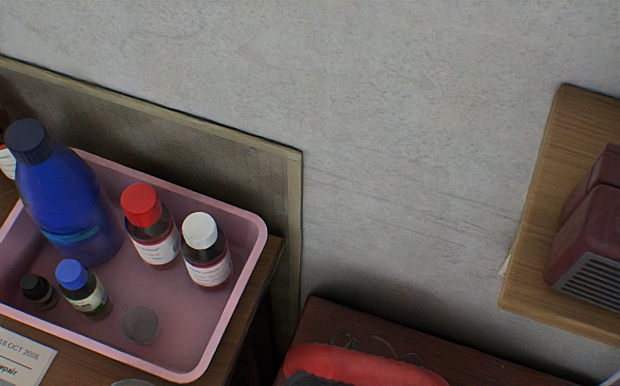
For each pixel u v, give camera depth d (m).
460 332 1.000
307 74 0.584
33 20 0.651
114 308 0.809
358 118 0.615
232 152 0.734
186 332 0.800
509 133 0.563
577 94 0.486
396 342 0.968
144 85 0.688
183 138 0.743
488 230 0.714
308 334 0.969
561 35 0.456
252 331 1.024
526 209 0.454
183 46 0.608
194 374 0.708
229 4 0.539
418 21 0.488
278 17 0.533
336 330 0.972
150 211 0.703
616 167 0.385
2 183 0.869
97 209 0.734
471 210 0.690
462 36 0.486
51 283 0.818
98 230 0.758
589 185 0.393
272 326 1.275
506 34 0.471
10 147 0.626
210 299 0.816
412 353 0.960
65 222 0.713
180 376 0.707
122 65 0.669
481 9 0.459
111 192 0.843
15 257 0.788
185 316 0.807
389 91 0.567
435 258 0.813
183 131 0.729
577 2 0.429
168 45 0.614
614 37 0.443
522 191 0.631
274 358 1.465
